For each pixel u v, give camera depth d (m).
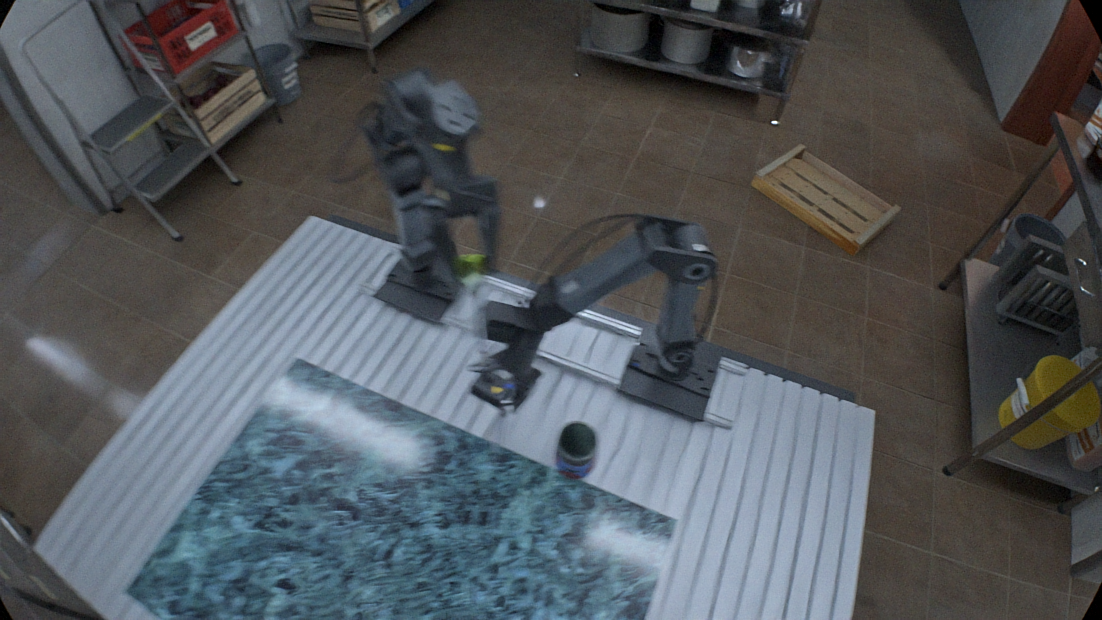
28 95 1.926
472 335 1.227
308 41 3.413
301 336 1.224
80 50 2.088
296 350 1.215
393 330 1.235
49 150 2.156
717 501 1.002
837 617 0.873
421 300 1.254
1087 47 2.341
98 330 2.081
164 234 2.409
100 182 2.311
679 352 1.012
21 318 2.113
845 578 0.911
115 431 1.810
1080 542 1.494
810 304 2.164
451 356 1.193
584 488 1.017
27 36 1.674
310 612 0.880
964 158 2.788
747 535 0.963
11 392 1.889
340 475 1.029
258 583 0.905
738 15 2.638
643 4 2.689
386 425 1.093
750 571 0.925
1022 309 1.813
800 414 1.110
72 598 1.200
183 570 0.911
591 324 1.246
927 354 2.018
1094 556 1.380
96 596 0.869
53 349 2.018
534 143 2.793
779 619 0.876
